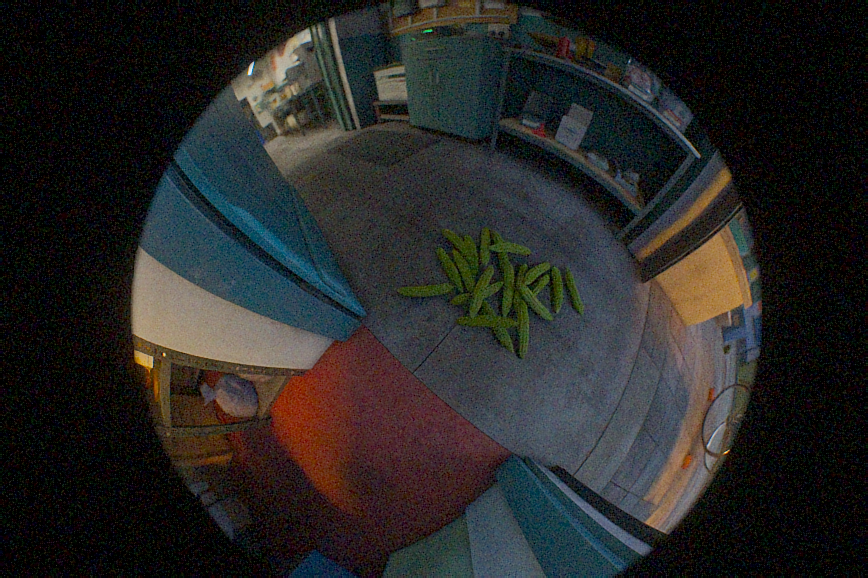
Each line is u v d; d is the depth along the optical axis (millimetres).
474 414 503
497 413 502
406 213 729
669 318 578
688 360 488
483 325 537
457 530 316
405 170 840
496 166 854
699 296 376
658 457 336
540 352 555
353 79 602
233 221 113
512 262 652
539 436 472
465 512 387
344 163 921
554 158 885
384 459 454
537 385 524
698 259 309
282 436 446
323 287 348
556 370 536
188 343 101
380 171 849
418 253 664
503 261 619
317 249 402
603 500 176
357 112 969
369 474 432
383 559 262
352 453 454
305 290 302
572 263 657
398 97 844
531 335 572
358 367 544
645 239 567
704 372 425
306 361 492
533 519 182
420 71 494
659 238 484
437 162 862
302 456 429
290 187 474
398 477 434
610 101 259
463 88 547
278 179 346
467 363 549
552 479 304
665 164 279
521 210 739
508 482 348
